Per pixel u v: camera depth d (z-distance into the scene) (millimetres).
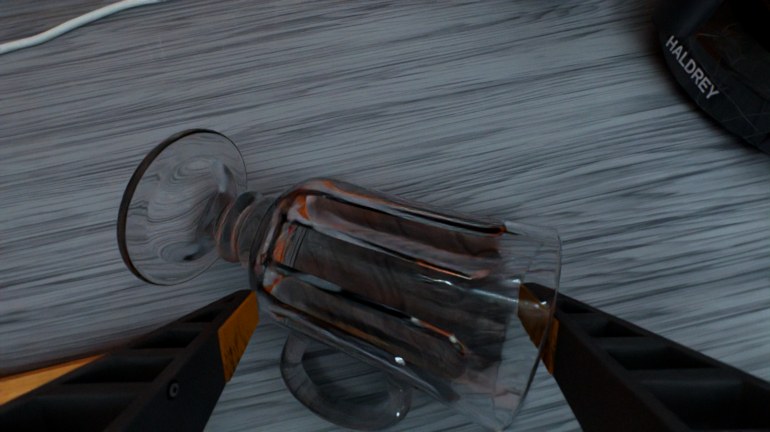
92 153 217
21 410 71
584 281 170
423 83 227
